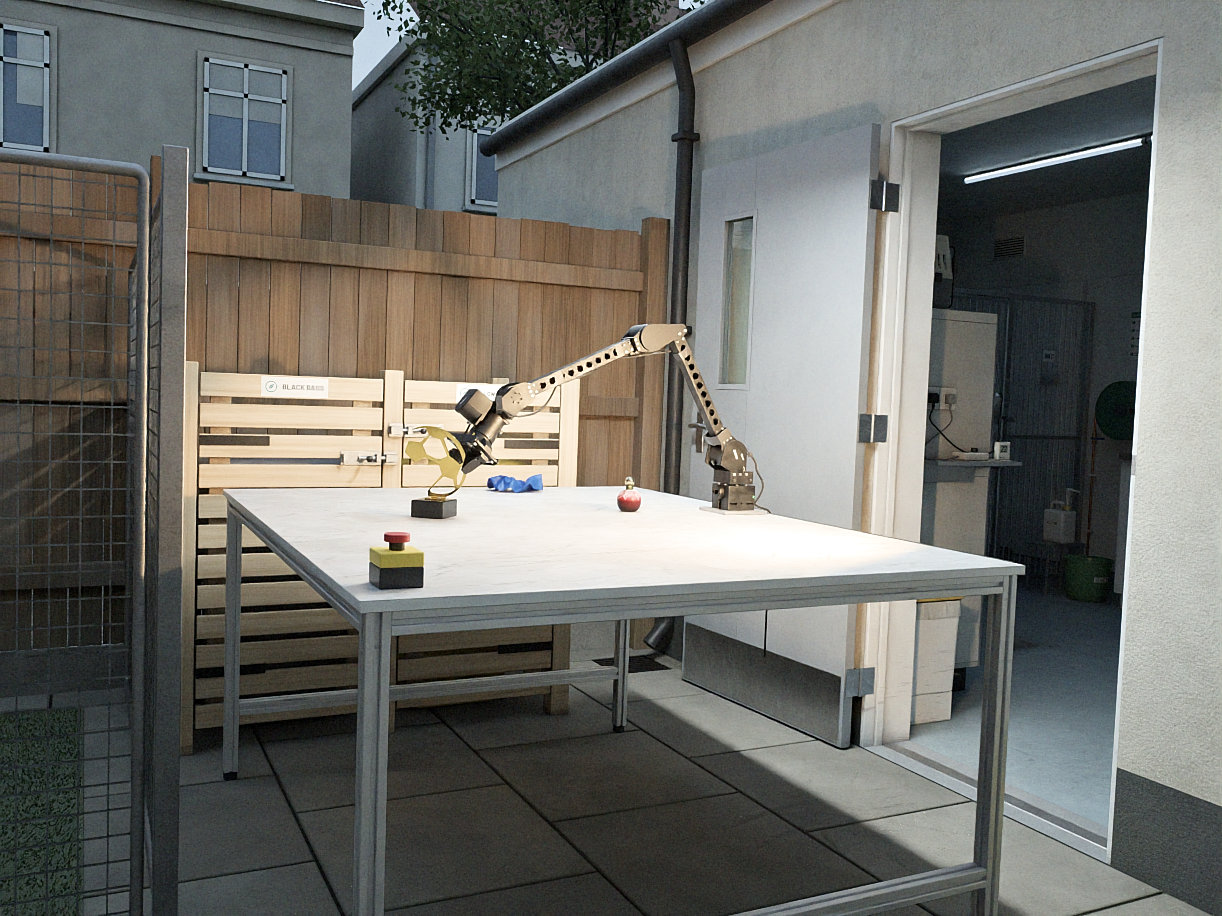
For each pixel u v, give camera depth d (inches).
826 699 136.73
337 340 161.46
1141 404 100.63
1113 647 199.90
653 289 181.24
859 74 137.74
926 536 158.81
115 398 146.70
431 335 167.85
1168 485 98.06
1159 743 98.67
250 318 155.59
